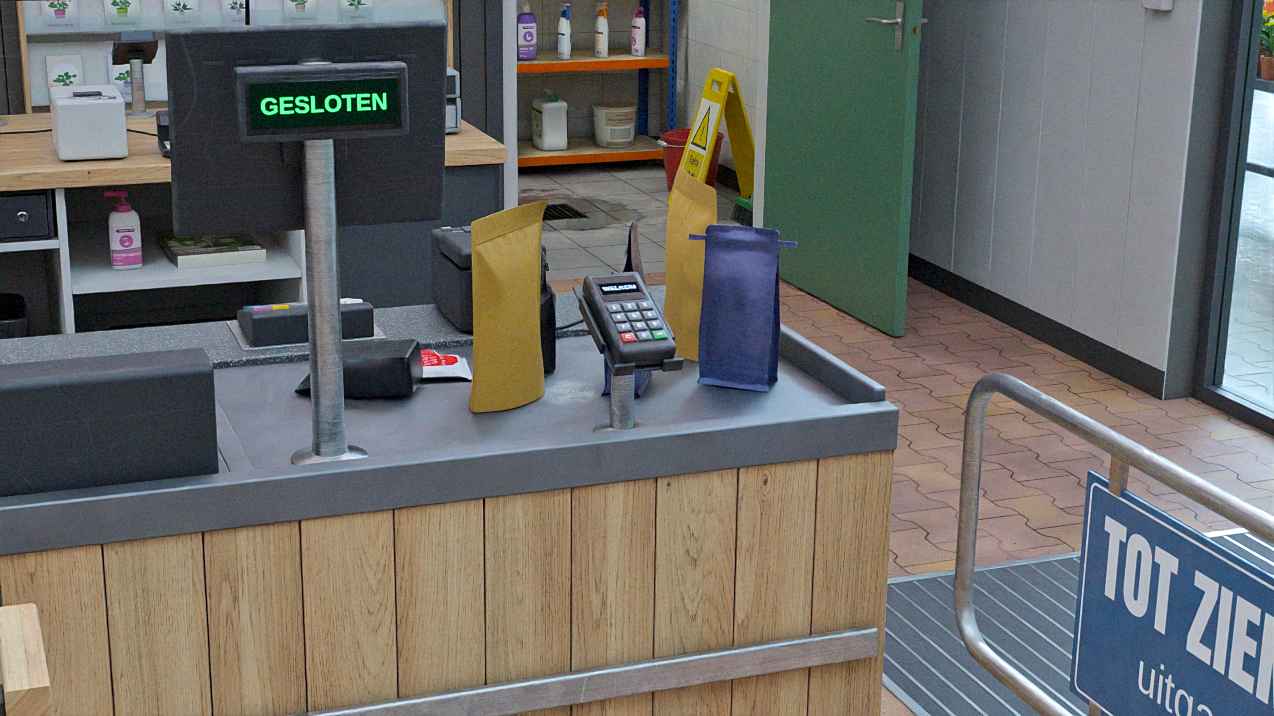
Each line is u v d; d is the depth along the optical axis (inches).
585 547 99.91
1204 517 185.33
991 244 253.31
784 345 115.94
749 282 108.43
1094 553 92.93
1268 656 81.16
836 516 104.91
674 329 116.69
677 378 112.01
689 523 101.79
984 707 145.97
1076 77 231.02
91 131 161.80
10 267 185.88
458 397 108.01
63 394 89.75
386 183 96.69
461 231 122.46
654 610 102.63
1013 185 246.72
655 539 101.45
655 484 100.39
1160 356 220.09
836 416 102.88
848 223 251.98
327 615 95.79
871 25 241.18
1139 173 220.72
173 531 91.49
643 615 102.30
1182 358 220.09
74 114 160.93
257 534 93.31
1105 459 201.04
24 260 186.16
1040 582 169.16
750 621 104.85
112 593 91.57
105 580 91.34
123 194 166.74
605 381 108.42
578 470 98.25
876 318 247.51
